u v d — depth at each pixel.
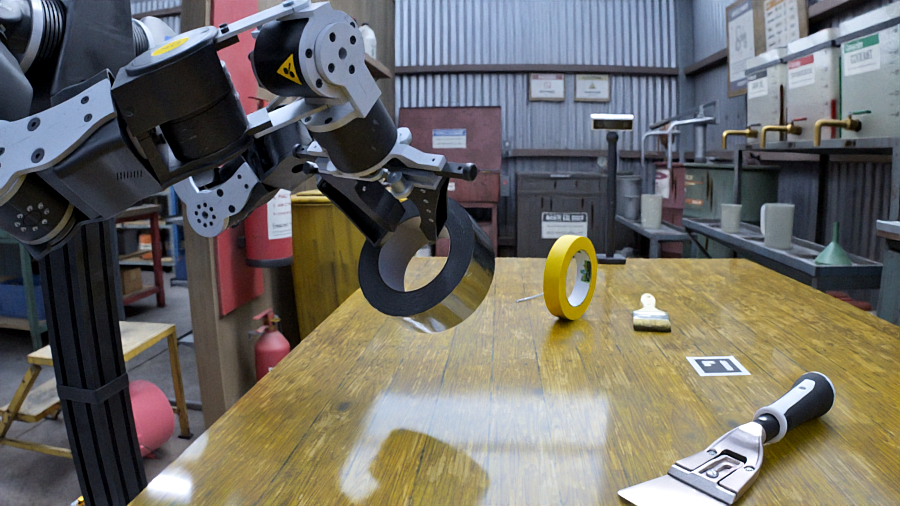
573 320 0.744
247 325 2.120
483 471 0.374
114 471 0.547
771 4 2.891
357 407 0.480
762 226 1.848
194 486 0.339
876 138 1.348
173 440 1.916
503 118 5.084
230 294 1.941
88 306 0.525
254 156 0.648
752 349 0.594
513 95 5.047
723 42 3.980
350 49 0.341
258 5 2.121
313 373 0.558
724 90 4.066
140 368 2.621
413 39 5.064
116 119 0.289
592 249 0.766
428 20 5.019
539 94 4.970
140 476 0.595
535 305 0.826
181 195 0.669
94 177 0.297
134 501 0.313
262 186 0.643
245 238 1.971
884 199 2.096
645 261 1.168
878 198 2.154
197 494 0.330
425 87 5.118
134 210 3.469
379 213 0.489
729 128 3.983
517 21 4.935
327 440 0.418
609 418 0.449
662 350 0.611
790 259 1.456
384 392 0.514
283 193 1.949
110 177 0.307
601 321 0.735
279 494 0.339
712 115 4.338
